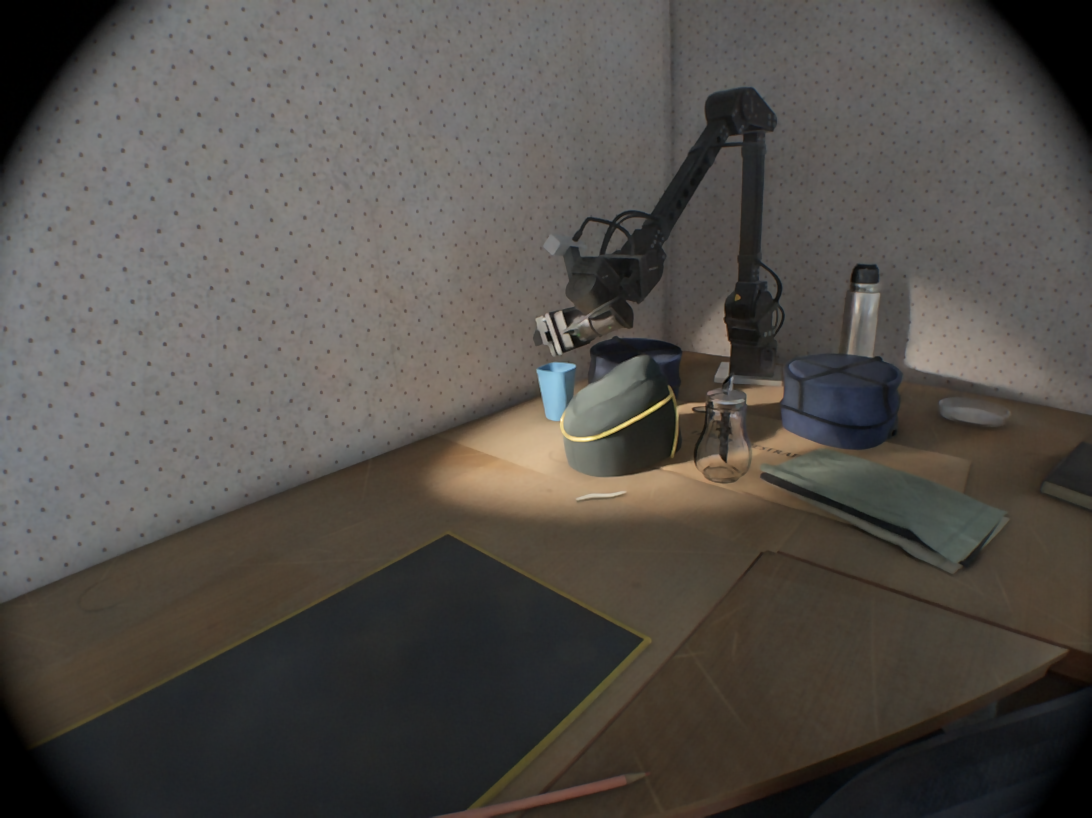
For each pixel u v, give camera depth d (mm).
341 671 441
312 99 690
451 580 555
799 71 1077
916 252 1046
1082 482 619
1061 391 933
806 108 1095
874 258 1106
